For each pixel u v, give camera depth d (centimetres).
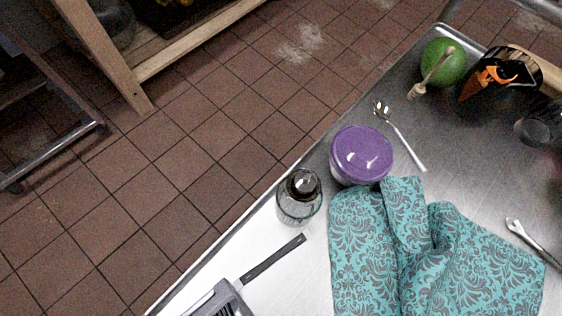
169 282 107.0
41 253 107.7
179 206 119.1
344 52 162.8
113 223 114.1
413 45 49.9
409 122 44.4
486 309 33.3
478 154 43.0
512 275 35.6
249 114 140.5
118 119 133.7
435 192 39.8
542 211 39.9
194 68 149.6
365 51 164.5
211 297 31.5
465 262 35.8
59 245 109.3
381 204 38.1
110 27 130.1
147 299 104.1
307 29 168.1
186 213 118.1
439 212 36.1
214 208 120.0
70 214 114.3
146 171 124.2
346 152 33.5
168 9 133.4
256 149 133.0
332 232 36.1
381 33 171.7
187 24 131.2
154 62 124.3
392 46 167.9
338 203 37.3
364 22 174.5
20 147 124.2
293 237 35.7
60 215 113.9
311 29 168.3
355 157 33.1
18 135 126.4
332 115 144.2
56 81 92.9
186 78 146.5
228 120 138.2
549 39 181.7
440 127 44.5
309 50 161.4
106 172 122.7
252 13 170.1
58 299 102.1
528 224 39.0
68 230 111.7
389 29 173.7
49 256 107.5
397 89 47.0
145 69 122.4
